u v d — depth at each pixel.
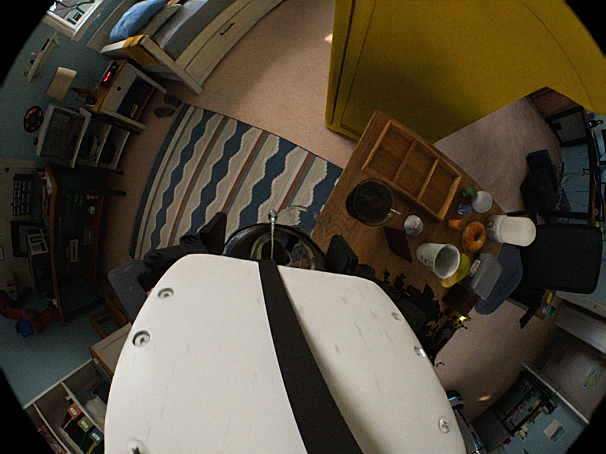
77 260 1.072
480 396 1.324
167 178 1.241
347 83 0.624
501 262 0.731
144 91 0.993
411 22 0.244
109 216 1.313
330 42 1.095
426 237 0.462
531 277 0.620
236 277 0.064
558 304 1.150
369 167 0.418
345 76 0.585
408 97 0.561
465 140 1.115
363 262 0.475
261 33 1.103
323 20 1.067
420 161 0.440
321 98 1.150
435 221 0.458
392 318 0.064
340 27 0.352
